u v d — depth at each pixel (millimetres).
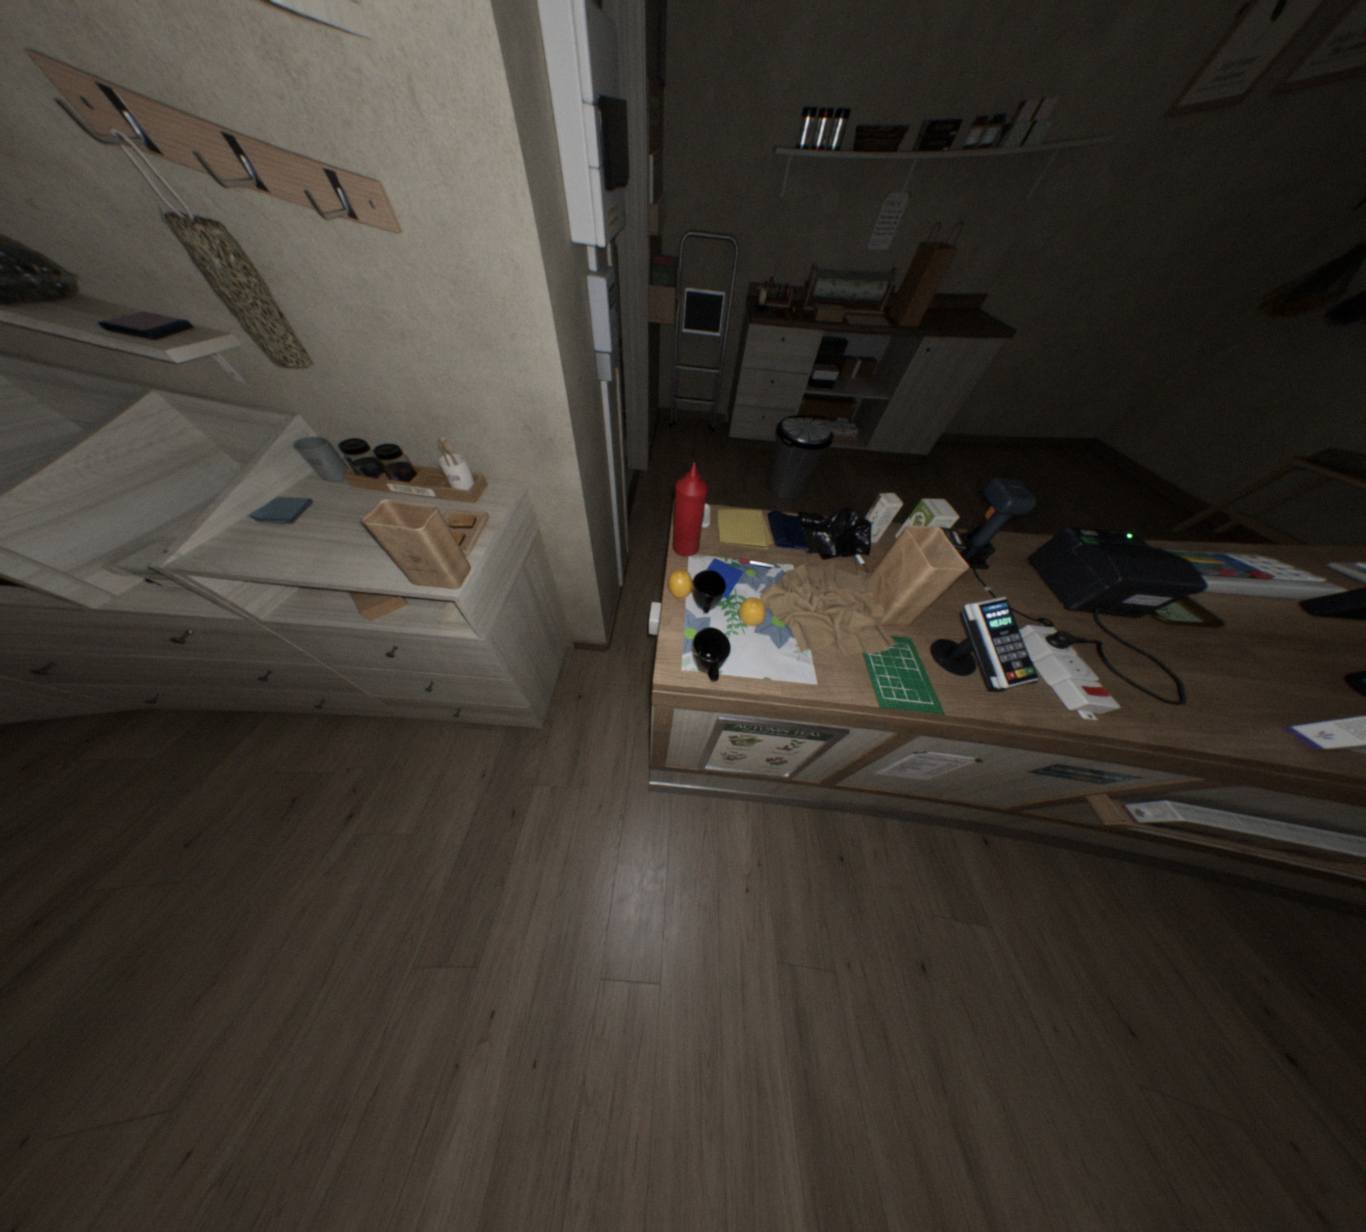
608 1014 1085
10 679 1235
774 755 998
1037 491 3043
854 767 1018
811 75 2186
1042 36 2154
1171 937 1345
